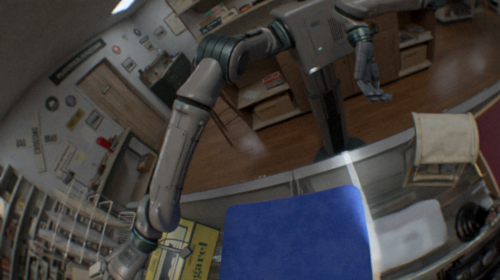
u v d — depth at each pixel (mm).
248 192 567
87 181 1845
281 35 507
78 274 322
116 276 201
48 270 740
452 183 205
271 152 1813
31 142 1134
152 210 273
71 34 1461
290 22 450
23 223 719
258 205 488
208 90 281
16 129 924
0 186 524
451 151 175
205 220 971
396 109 1283
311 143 1622
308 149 1601
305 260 330
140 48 3555
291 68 1403
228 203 665
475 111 242
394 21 928
